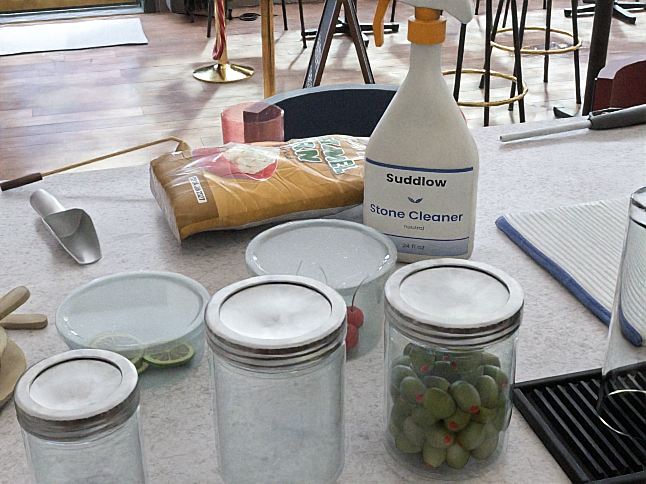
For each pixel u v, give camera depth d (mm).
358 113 1688
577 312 820
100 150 4060
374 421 691
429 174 851
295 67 5085
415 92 831
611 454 644
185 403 713
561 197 1029
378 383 732
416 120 841
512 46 5387
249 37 5627
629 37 5523
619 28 5701
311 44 5478
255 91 4735
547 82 4803
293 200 921
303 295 613
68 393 562
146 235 961
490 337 581
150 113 4467
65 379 574
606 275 854
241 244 941
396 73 4970
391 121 851
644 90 1829
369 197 887
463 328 573
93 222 938
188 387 731
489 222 978
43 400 557
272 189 920
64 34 5719
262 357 559
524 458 653
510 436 674
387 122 854
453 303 601
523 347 774
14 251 934
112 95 4708
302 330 576
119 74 5013
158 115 4441
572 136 1189
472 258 909
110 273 892
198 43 5524
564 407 687
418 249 888
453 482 633
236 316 591
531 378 736
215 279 879
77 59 5268
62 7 6235
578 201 1020
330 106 1677
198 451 664
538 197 1030
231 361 570
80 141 4158
